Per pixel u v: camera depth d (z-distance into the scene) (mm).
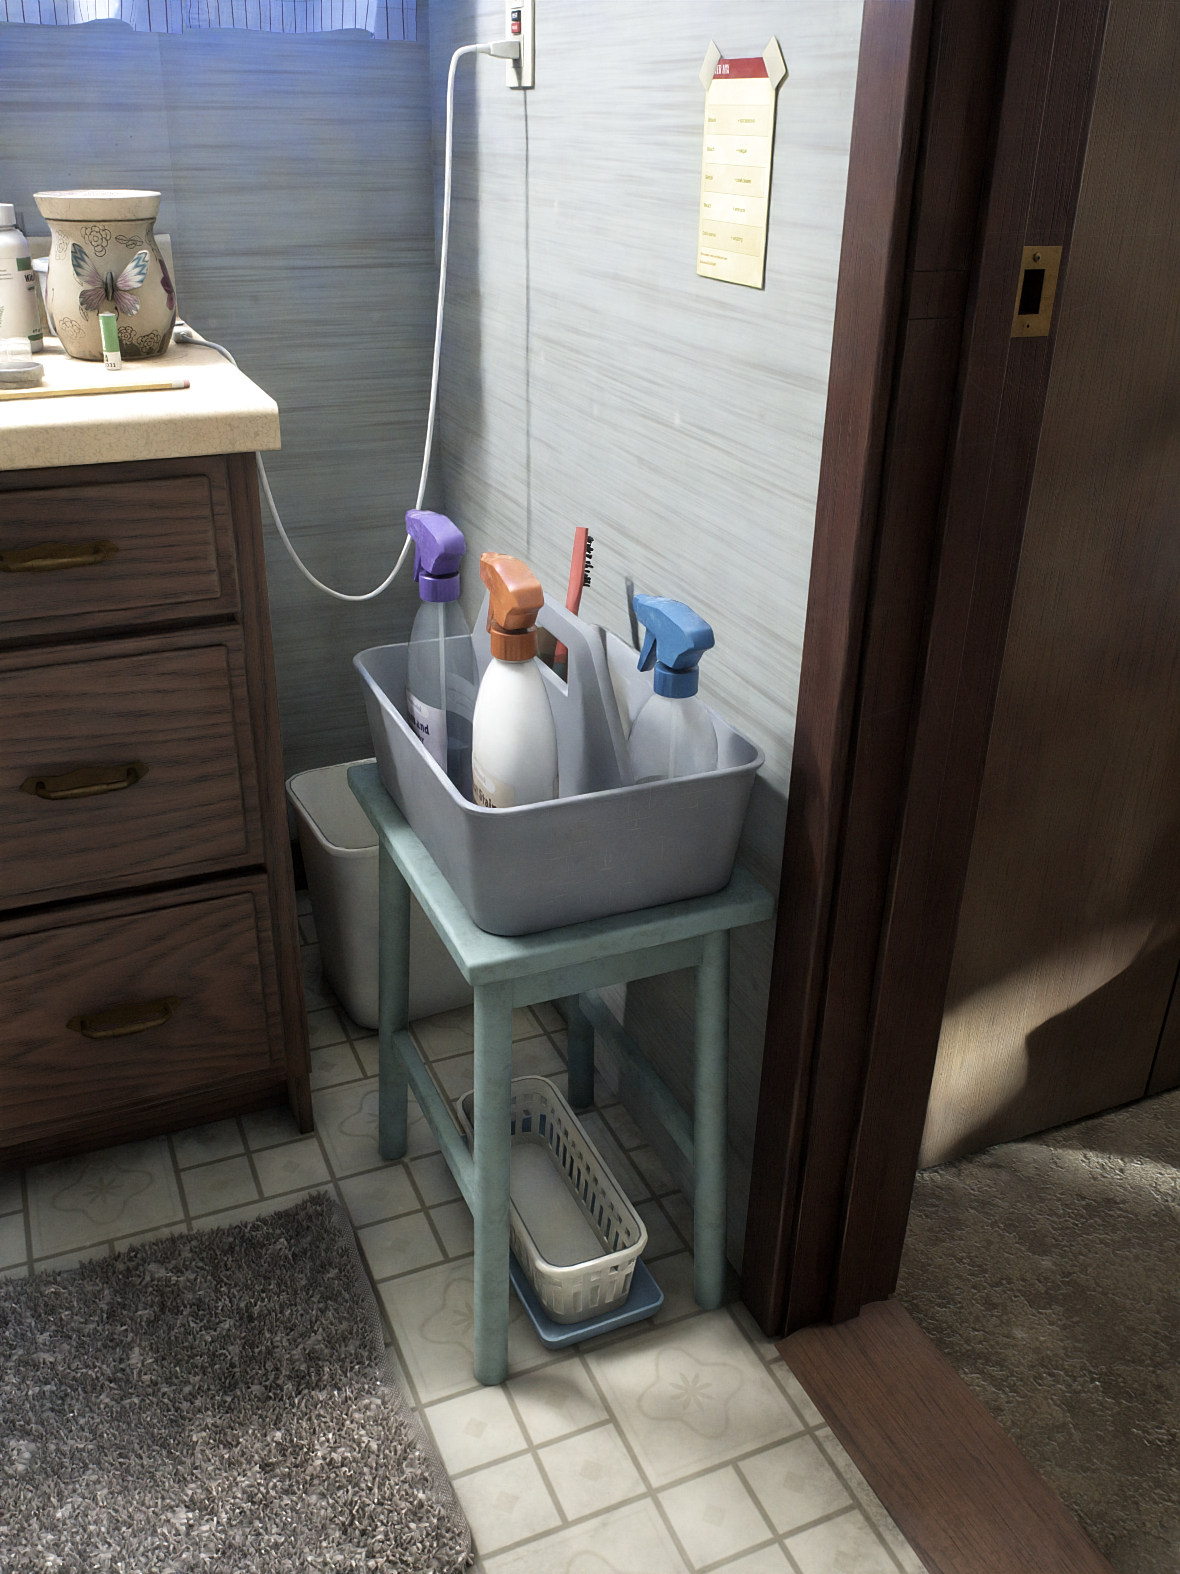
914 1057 1145
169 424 1068
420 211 1625
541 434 1430
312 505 1725
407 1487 1088
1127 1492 1108
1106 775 1284
